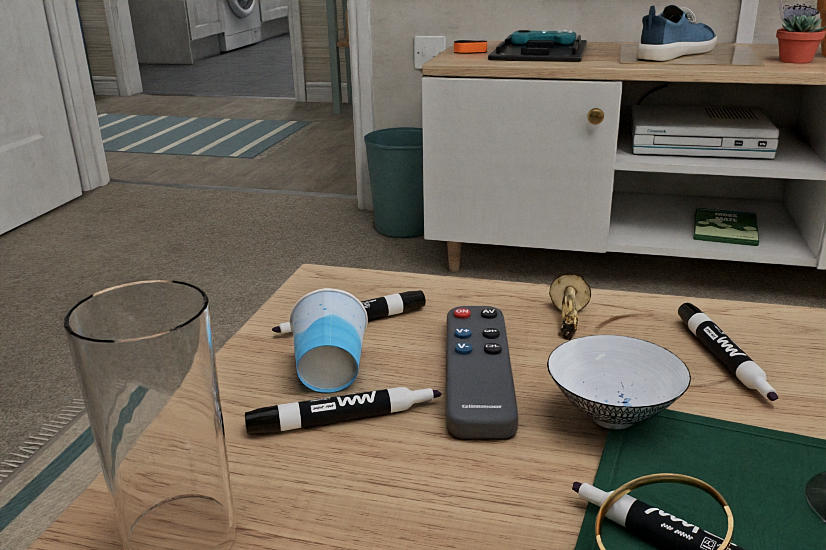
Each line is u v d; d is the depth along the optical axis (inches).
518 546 16.30
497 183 65.88
